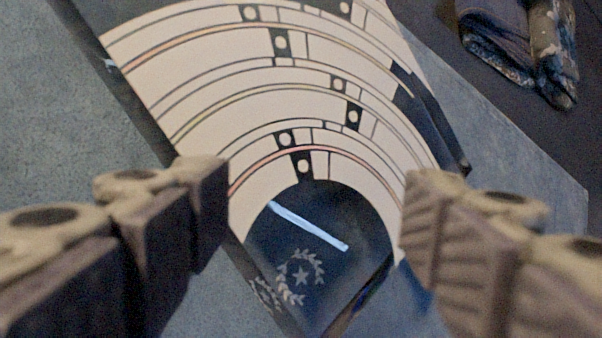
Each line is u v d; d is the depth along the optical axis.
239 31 0.147
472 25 0.280
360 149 0.173
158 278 0.058
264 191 0.143
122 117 0.149
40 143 0.133
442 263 0.071
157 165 0.154
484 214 0.067
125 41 0.123
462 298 0.060
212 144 0.134
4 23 0.133
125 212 0.056
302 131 0.157
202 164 0.087
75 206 0.054
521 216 0.064
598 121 0.425
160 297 0.059
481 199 0.070
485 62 0.311
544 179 0.331
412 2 0.269
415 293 0.224
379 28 0.193
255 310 0.168
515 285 0.056
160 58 0.129
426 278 0.080
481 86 0.302
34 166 0.131
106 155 0.144
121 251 0.056
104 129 0.145
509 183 0.299
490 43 0.298
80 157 0.139
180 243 0.068
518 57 0.310
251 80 0.147
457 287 0.064
